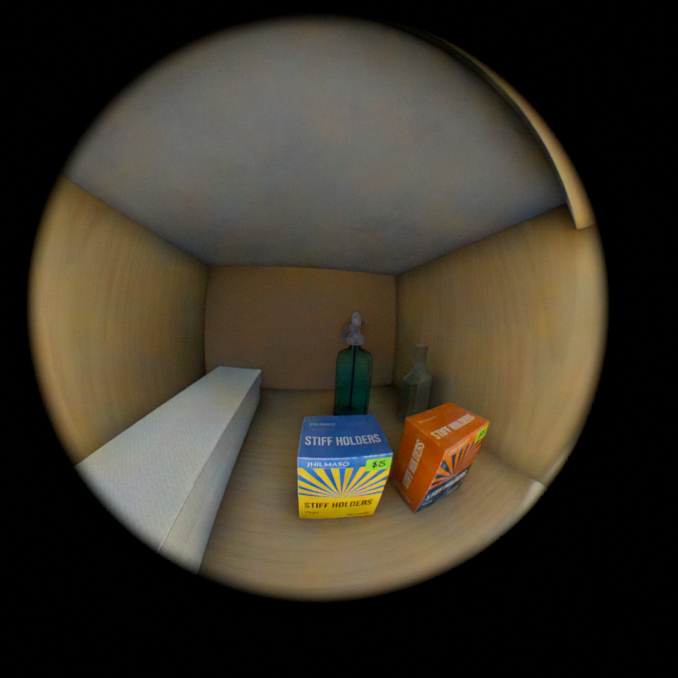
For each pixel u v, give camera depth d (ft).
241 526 0.212
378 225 0.711
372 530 0.220
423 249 0.900
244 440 0.665
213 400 0.631
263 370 1.386
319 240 0.927
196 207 0.532
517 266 0.413
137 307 0.587
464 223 0.537
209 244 0.924
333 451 0.332
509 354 0.443
